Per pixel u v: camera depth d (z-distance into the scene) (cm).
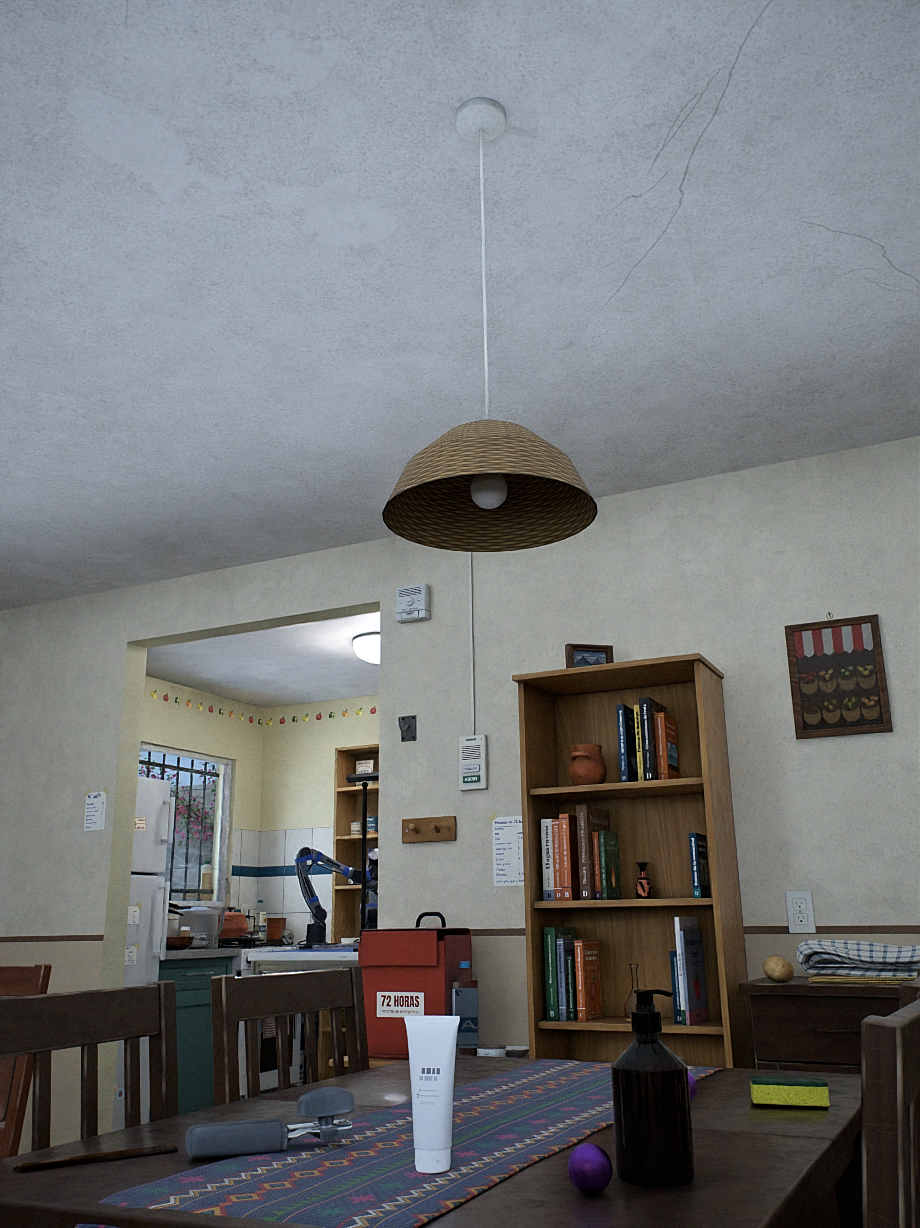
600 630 348.6
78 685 446.6
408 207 214.1
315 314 250.8
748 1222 92.5
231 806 660.2
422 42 174.7
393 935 325.5
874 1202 82.2
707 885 299.3
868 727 303.4
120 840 422.6
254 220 217.5
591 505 168.9
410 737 369.8
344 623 506.7
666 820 322.8
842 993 254.5
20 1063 257.0
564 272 236.0
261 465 332.1
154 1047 160.0
